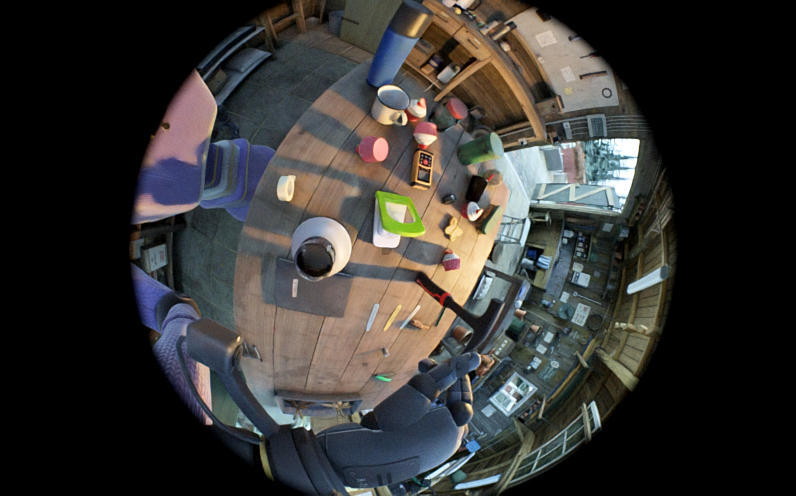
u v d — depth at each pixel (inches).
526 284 45.93
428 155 14.02
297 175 10.15
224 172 10.68
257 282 9.97
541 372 56.38
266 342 10.80
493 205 21.98
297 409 11.58
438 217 17.77
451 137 16.08
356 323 15.96
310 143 9.84
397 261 16.57
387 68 7.42
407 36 3.87
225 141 8.97
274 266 10.72
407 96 9.64
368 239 14.55
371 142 10.05
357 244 14.16
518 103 33.39
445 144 15.93
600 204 42.08
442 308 22.32
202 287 19.43
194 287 17.03
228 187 12.25
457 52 23.41
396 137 13.22
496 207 20.65
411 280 18.05
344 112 10.21
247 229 8.81
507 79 19.80
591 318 43.89
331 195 12.05
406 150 14.04
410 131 13.66
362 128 11.51
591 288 52.78
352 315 15.50
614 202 31.78
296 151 9.47
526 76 19.27
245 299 9.35
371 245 14.82
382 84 9.72
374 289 16.05
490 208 21.70
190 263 16.08
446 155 16.35
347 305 14.98
